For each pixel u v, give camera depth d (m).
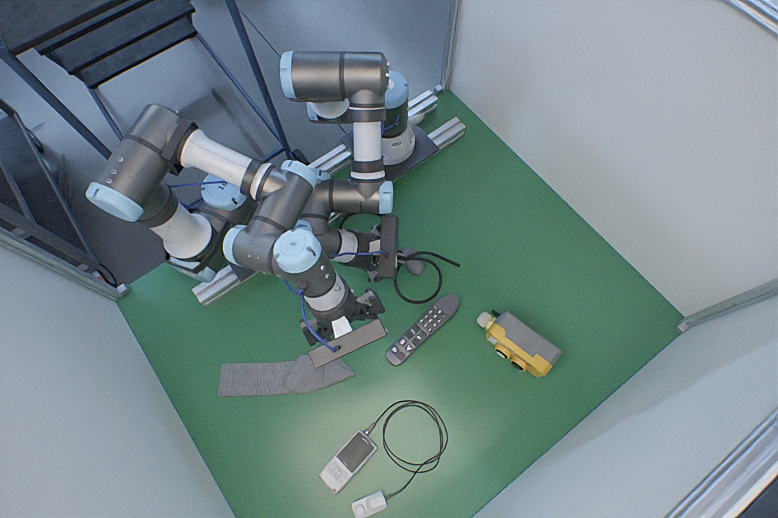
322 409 0.980
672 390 0.721
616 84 0.816
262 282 1.087
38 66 2.368
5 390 0.556
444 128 1.182
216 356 1.026
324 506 0.914
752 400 0.504
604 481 0.595
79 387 0.706
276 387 0.996
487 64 1.077
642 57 0.744
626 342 1.015
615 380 0.986
